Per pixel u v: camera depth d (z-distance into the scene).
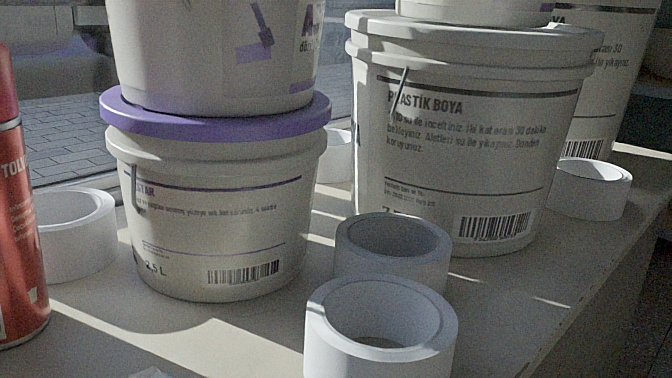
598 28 0.681
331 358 0.327
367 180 0.561
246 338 0.402
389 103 0.506
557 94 0.484
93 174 0.604
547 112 0.488
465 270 0.518
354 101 0.563
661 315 1.347
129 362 0.370
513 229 0.538
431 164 0.503
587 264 0.545
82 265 0.460
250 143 0.386
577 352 0.669
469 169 0.497
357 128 0.563
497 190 0.508
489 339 0.419
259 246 0.428
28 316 0.378
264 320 0.424
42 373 0.355
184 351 0.384
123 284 0.459
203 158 0.383
